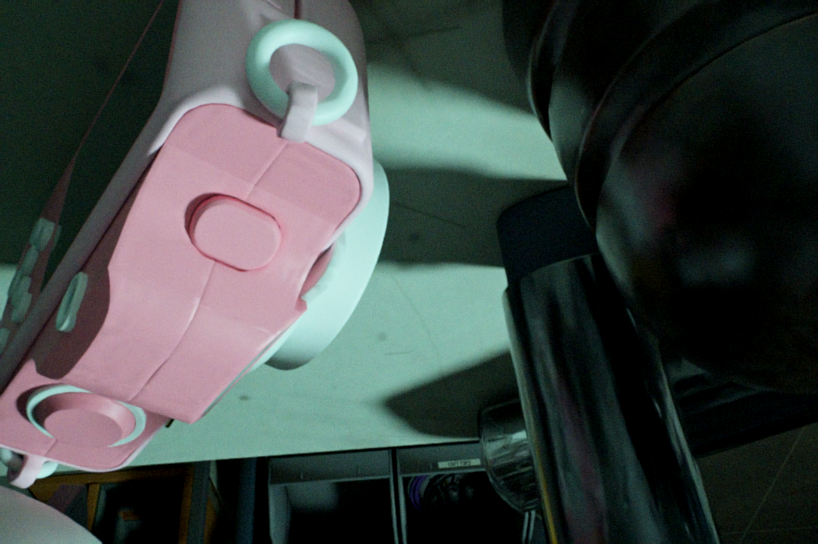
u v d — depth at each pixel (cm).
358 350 24.0
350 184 12.2
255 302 12.8
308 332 14.9
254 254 12.5
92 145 15.9
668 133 11.0
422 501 170.0
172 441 27.0
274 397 25.5
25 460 17.0
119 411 15.5
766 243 10.2
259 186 12.2
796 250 10.1
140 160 11.8
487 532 175.9
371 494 166.9
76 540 12.0
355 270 14.6
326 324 14.9
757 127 10.2
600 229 12.6
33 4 15.8
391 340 23.7
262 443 27.4
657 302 11.7
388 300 22.5
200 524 137.8
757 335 10.9
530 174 19.4
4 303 21.9
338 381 25.1
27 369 14.7
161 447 27.3
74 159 17.4
